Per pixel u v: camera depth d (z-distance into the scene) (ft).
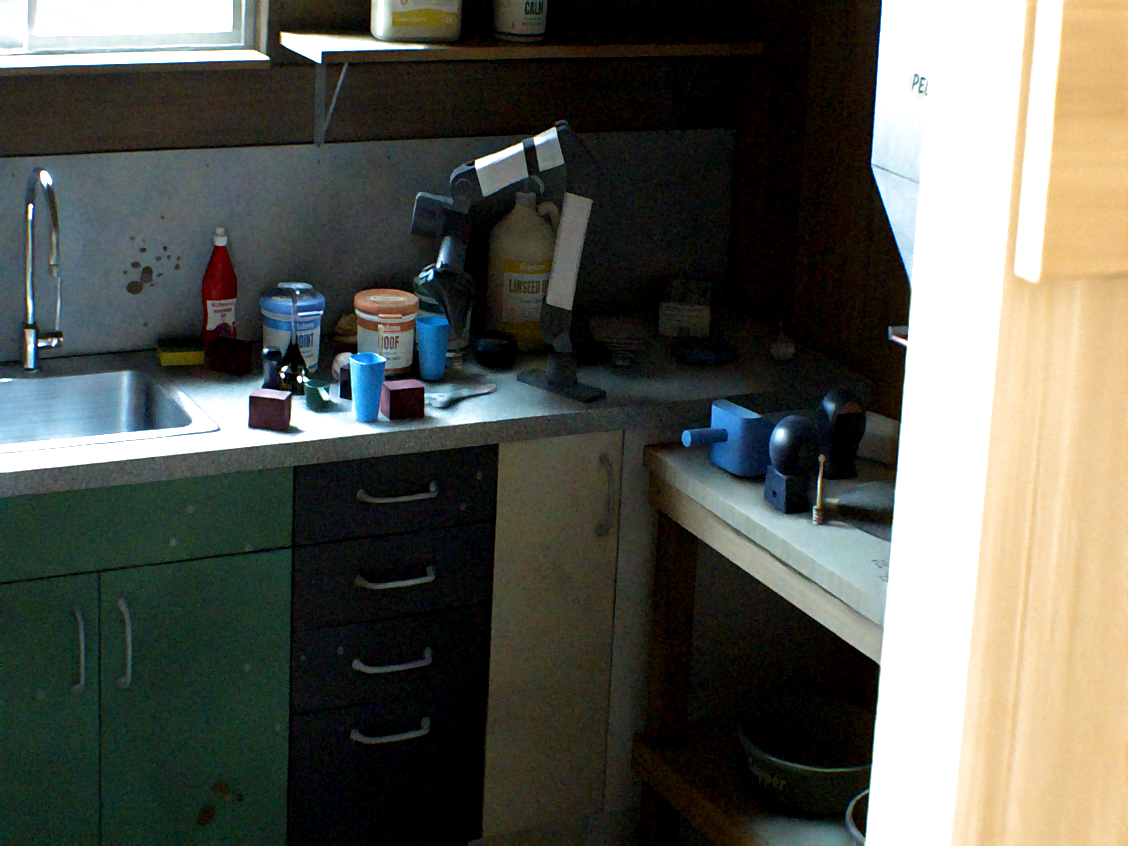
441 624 14.851
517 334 16.029
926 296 4.202
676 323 16.701
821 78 16.392
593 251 17.053
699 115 17.276
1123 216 3.686
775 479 14.166
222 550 13.963
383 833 14.970
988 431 3.716
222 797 14.322
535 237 15.928
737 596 16.001
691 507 14.731
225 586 14.025
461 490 14.713
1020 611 3.837
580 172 14.858
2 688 13.434
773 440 14.113
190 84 15.233
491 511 14.858
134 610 13.755
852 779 14.521
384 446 14.219
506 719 15.259
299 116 15.673
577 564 15.277
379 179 16.061
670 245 17.380
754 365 16.168
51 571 13.436
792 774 14.528
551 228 16.108
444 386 15.181
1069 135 3.591
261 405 14.066
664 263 17.387
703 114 17.292
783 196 16.937
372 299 15.331
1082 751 3.986
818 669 16.511
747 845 14.310
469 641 14.985
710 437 14.569
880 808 4.426
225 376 15.050
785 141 16.868
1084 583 3.900
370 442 14.164
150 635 13.842
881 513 14.165
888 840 4.407
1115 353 3.822
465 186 14.872
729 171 17.504
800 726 15.452
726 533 14.359
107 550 13.586
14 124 14.691
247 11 15.567
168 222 15.350
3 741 13.507
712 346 16.497
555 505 15.092
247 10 15.565
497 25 15.765
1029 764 3.927
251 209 15.630
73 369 14.929
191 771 14.175
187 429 13.942
